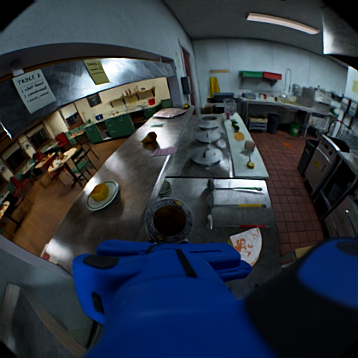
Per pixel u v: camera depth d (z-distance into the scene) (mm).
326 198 1102
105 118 3746
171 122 1028
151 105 3329
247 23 942
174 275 60
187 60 1858
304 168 1643
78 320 215
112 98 3614
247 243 451
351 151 644
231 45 1935
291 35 866
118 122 3747
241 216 619
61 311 178
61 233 412
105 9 164
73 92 217
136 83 3173
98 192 474
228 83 2766
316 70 1475
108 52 371
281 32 906
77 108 3962
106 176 631
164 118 1158
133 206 457
